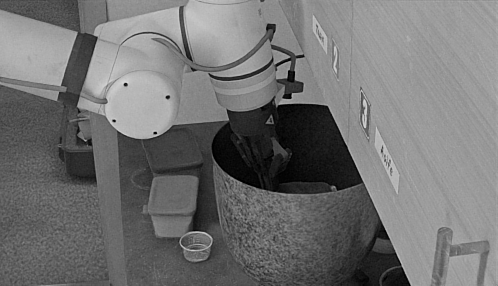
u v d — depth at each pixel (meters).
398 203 0.978
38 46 1.204
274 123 1.444
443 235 0.705
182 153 2.068
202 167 2.134
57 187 3.746
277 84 1.476
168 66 1.255
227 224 1.492
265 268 1.478
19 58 1.199
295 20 1.480
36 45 1.203
